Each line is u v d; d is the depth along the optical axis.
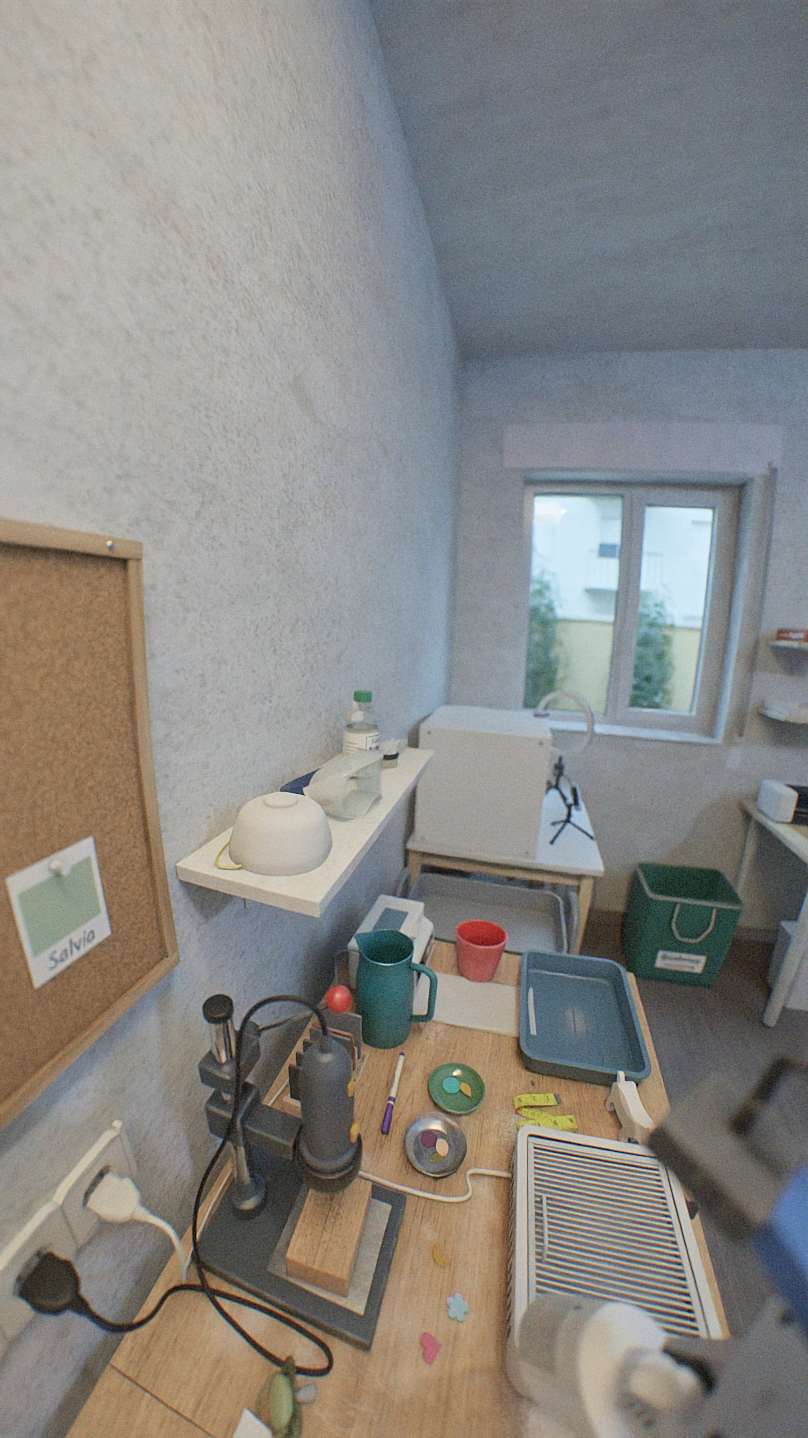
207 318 0.403
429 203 1.070
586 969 0.874
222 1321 0.364
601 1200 0.430
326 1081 0.344
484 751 1.380
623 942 1.990
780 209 0.943
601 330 1.579
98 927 0.347
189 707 0.466
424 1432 0.295
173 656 0.435
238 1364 0.333
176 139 0.320
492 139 0.874
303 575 0.681
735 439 1.630
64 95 0.229
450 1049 0.721
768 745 1.831
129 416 0.340
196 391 0.409
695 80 0.693
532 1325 0.238
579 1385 0.179
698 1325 0.317
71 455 0.297
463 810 1.437
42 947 0.297
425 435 1.333
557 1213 0.427
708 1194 0.129
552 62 0.698
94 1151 0.347
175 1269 0.402
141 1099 0.412
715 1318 0.319
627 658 2.070
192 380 0.401
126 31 0.253
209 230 0.380
